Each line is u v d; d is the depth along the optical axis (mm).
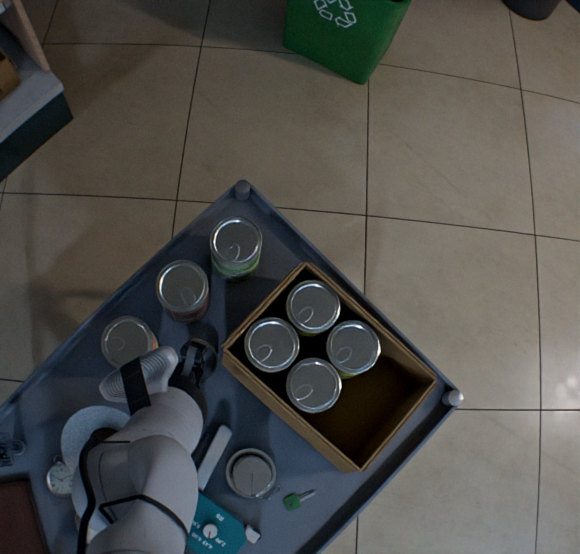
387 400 930
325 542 859
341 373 857
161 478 418
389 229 1927
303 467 893
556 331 1956
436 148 2020
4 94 1526
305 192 1905
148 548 370
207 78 1935
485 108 2094
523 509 1811
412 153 1999
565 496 1843
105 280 1742
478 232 1980
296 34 1895
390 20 1631
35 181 1763
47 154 1788
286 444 896
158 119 1876
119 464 432
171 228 1809
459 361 1875
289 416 813
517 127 2101
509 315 1937
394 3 1534
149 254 1781
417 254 1925
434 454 1801
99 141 1827
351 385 925
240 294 932
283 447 895
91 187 1792
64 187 1776
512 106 2118
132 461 431
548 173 2082
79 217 1766
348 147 1964
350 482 900
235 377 904
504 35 2194
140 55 1914
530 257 1995
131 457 434
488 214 2000
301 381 823
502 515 1795
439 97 2069
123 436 508
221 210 954
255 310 825
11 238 1714
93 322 880
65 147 1803
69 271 1727
